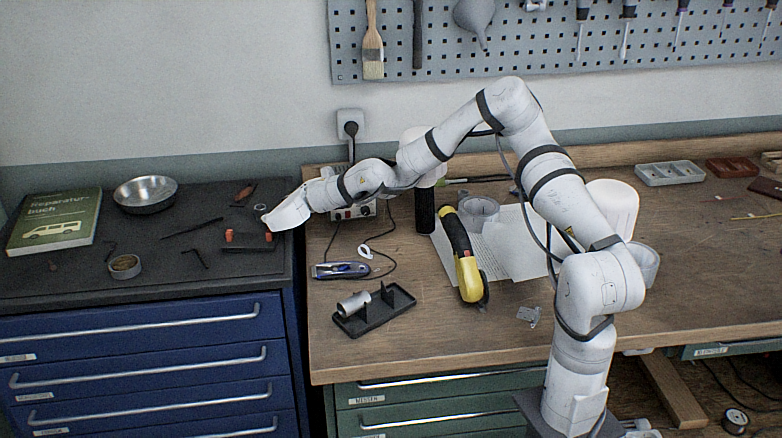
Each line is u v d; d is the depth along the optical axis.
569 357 0.933
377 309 1.284
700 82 1.733
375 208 1.562
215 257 1.362
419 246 1.479
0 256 1.369
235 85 1.546
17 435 1.453
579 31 1.525
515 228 1.540
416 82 1.610
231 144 1.630
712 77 1.730
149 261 1.351
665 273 1.390
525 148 1.115
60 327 1.279
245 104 1.576
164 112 1.557
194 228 1.447
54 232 1.408
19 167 1.582
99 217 1.500
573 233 0.976
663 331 1.234
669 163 1.790
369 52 1.477
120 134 1.572
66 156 1.584
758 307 1.294
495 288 1.347
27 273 1.317
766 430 1.877
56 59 1.452
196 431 1.509
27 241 1.378
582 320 0.873
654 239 1.501
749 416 1.920
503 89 1.135
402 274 1.389
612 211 1.139
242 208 1.533
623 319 1.263
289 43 1.508
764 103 1.801
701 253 1.453
